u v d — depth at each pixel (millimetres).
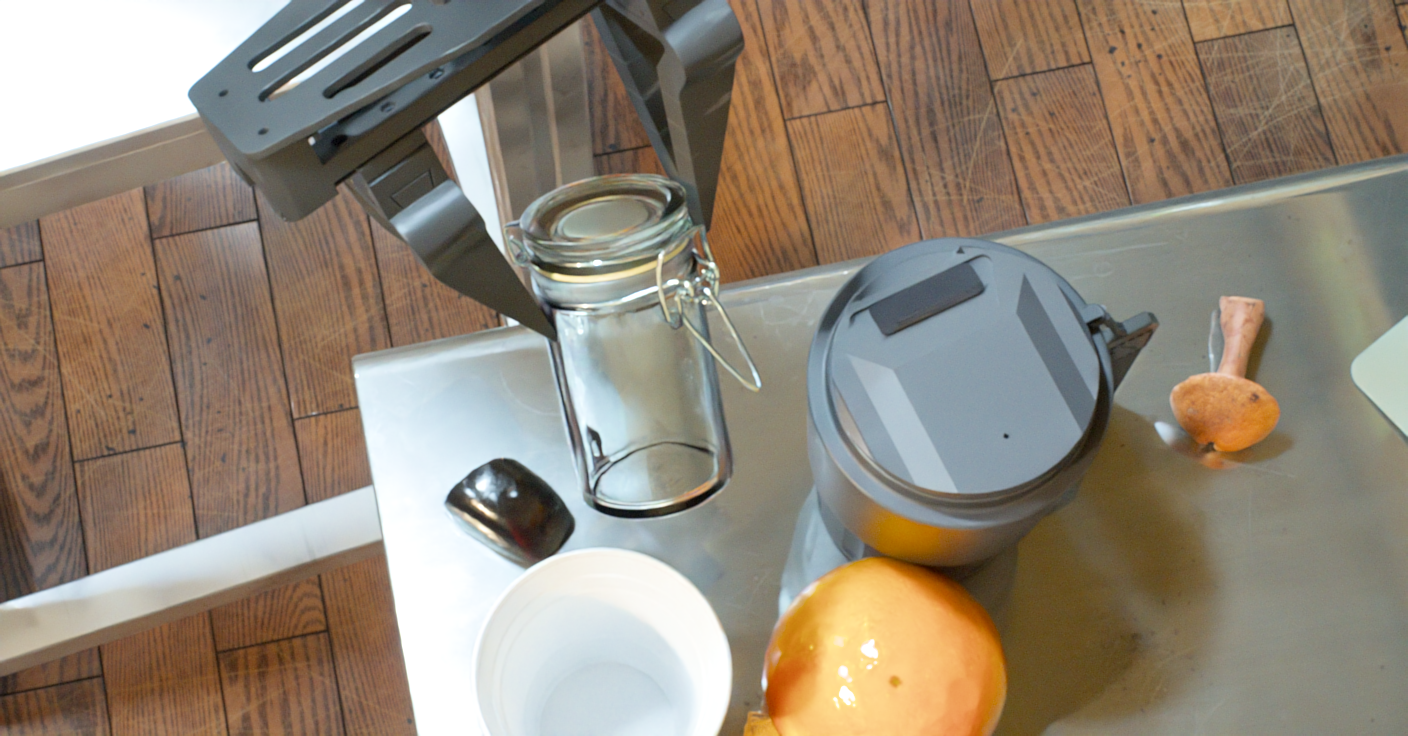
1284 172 1799
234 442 1731
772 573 894
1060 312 764
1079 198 1792
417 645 885
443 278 658
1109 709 881
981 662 812
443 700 879
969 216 1787
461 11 623
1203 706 882
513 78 971
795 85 1815
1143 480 906
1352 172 944
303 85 623
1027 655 886
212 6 921
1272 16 1835
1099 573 895
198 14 920
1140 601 893
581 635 852
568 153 1062
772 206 1787
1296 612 892
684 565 894
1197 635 889
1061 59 1823
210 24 919
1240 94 1817
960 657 806
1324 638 889
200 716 1675
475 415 910
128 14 920
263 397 1741
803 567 895
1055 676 884
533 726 866
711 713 780
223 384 1743
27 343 1750
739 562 895
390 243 1775
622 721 877
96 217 1778
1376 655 888
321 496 1721
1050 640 888
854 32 1828
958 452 747
